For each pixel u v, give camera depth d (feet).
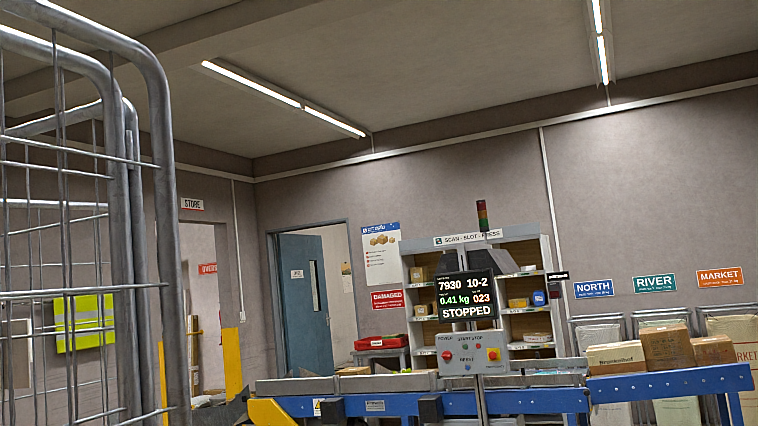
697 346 8.932
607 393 8.915
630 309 16.269
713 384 8.384
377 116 17.872
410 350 17.376
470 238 16.935
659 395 8.641
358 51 12.716
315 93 15.142
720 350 8.806
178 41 10.467
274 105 15.745
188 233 22.445
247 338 19.753
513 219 17.693
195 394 21.252
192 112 15.576
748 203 15.353
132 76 11.540
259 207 21.270
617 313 16.170
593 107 17.025
